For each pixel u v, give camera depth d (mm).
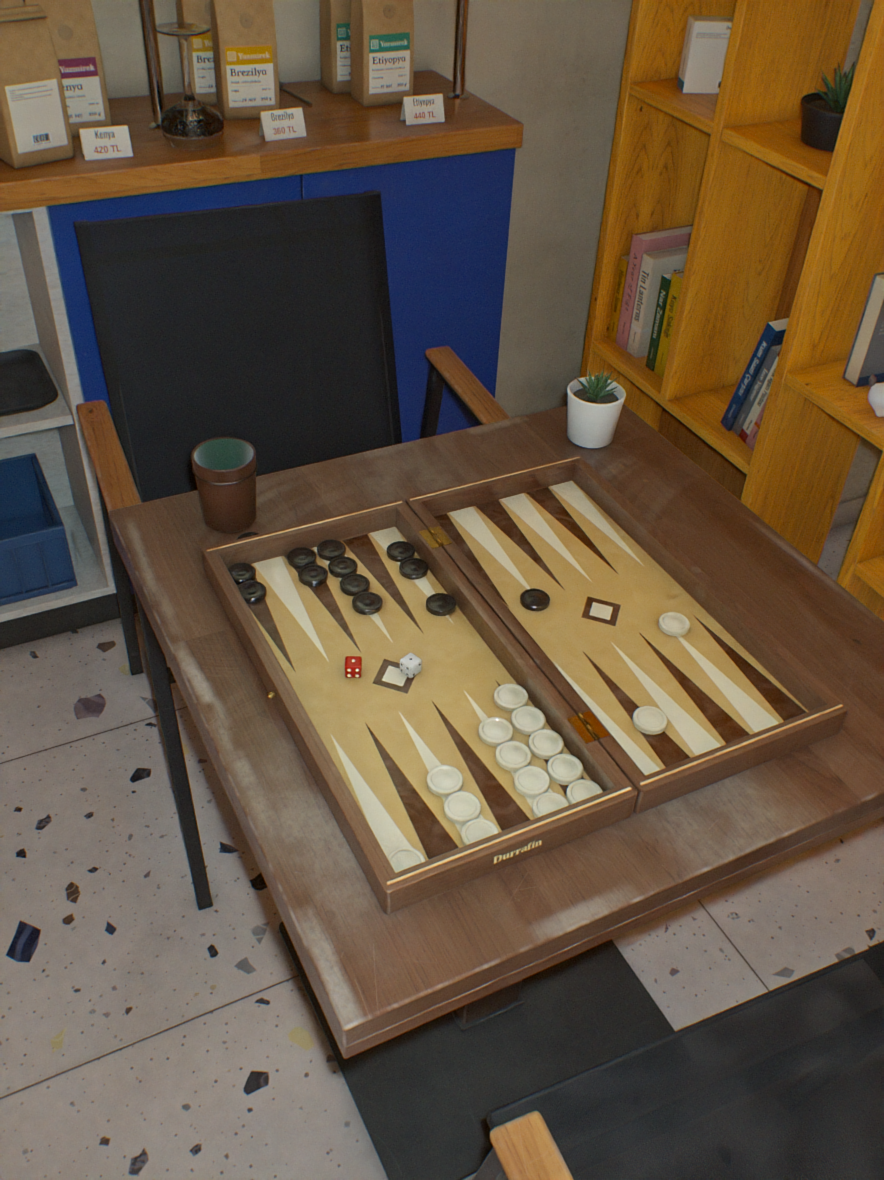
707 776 931
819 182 1631
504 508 1237
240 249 1678
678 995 1606
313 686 1006
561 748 952
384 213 1850
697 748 968
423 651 1049
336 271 1747
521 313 2535
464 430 1376
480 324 2081
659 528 1233
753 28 1697
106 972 1595
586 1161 982
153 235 1619
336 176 1772
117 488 1406
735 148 1821
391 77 1867
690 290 1967
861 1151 1011
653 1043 1063
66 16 1604
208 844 1776
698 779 927
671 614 1098
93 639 2137
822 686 1000
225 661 1037
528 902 846
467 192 1899
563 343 2648
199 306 1688
